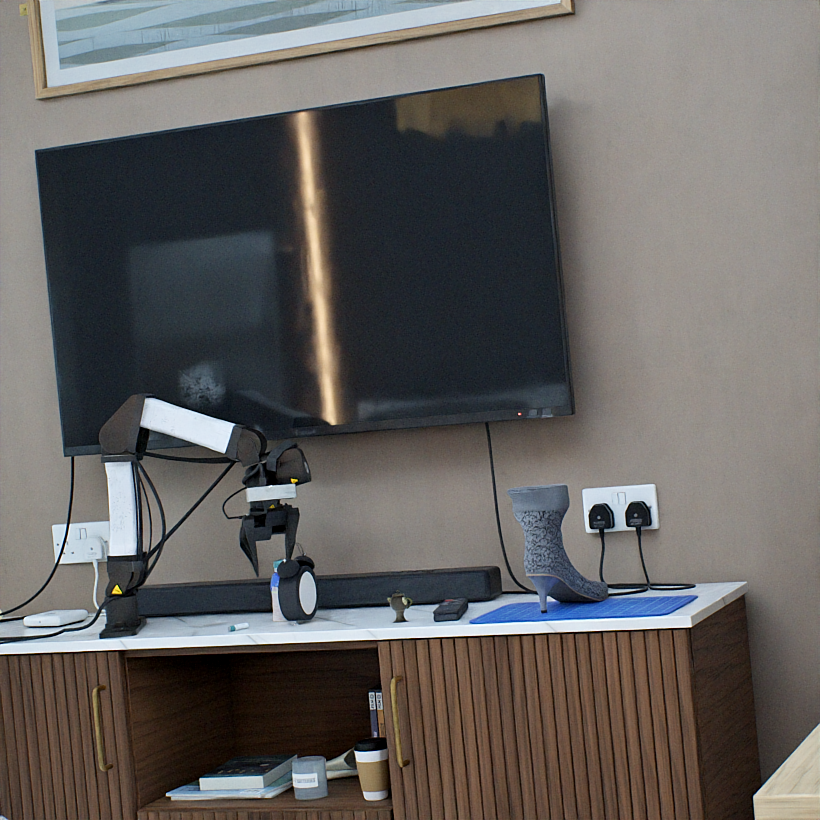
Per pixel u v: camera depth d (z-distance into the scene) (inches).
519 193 145.38
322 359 151.95
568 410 144.80
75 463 166.04
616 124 147.20
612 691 130.48
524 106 144.91
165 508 163.03
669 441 146.84
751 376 144.32
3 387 168.33
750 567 145.02
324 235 151.39
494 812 134.07
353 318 150.82
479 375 147.22
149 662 148.31
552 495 134.07
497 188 145.99
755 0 142.90
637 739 130.05
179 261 156.17
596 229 148.16
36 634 152.46
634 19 146.31
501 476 151.92
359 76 154.74
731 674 138.51
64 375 160.60
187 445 156.73
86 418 160.02
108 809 145.41
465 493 153.09
